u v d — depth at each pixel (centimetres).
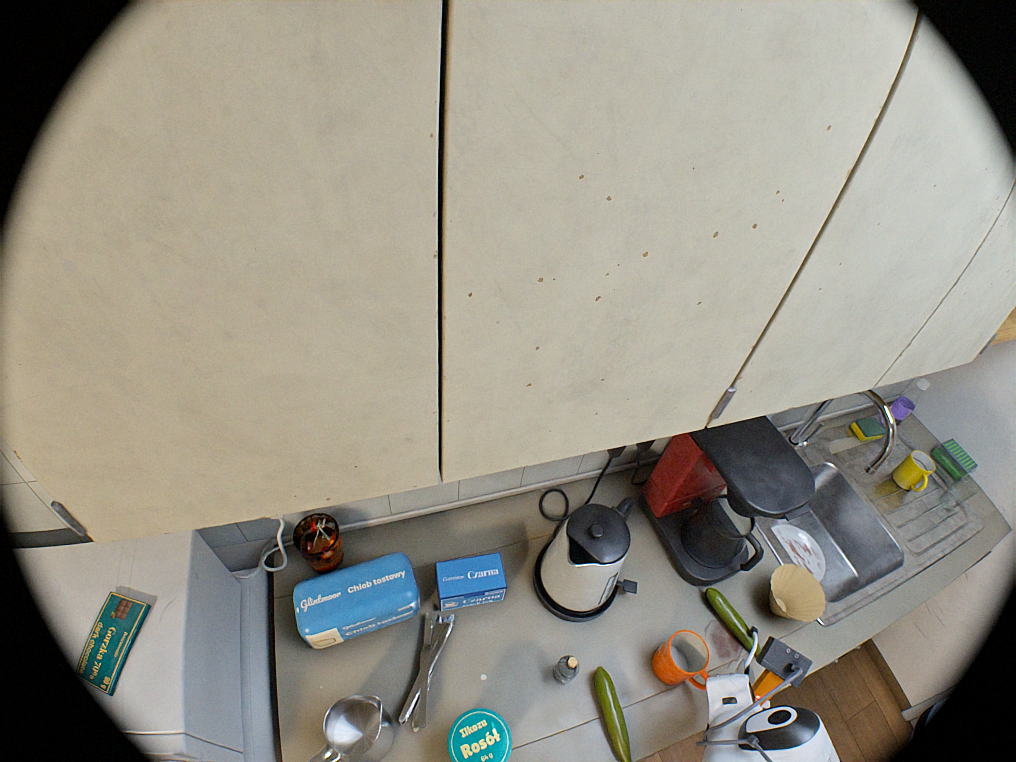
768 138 27.3
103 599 62.0
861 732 149.9
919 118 29.5
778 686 58.1
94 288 20.8
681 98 23.9
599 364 37.7
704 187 28.5
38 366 22.2
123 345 23.5
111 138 16.8
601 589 85.1
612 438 46.8
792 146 28.2
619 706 78.3
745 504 79.1
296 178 20.9
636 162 25.9
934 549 111.0
